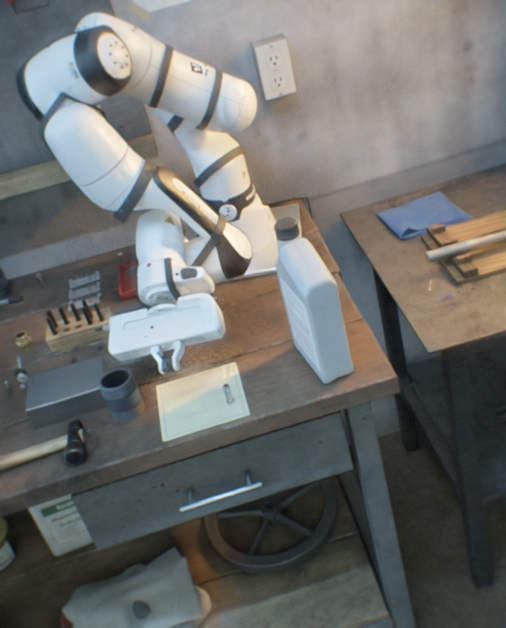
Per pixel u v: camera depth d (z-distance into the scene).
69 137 1.291
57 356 1.603
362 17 1.776
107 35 1.284
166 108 1.520
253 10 1.722
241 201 1.687
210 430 1.323
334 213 2.015
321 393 1.338
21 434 1.425
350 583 1.828
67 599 1.969
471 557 1.926
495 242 1.674
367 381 1.338
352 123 1.899
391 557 1.650
